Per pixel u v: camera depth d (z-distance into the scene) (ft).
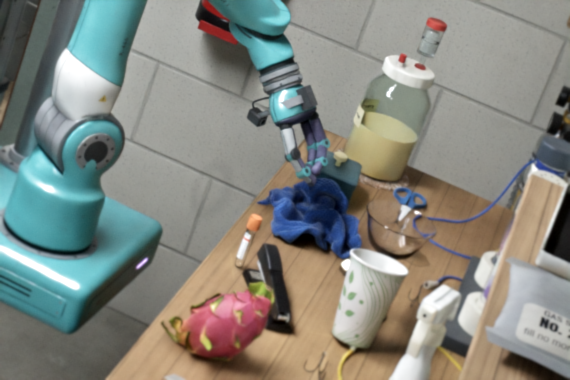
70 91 7.099
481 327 4.285
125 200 12.146
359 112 8.697
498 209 8.946
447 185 9.021
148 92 11.913
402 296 7.526
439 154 11.438
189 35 11.735
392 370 6.835
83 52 7.072
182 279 12.162
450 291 5.995
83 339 11.838
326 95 11.563
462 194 8.972
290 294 7.164
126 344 11.976
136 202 12.126
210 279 7.040
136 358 6.235
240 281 7.117
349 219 7.815
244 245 7.175
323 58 11.510
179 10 11.715
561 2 10.990
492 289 4.537
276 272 6.978
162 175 12.024
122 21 7.030
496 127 11.291
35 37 11.996
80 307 7.142
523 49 11.126
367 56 11.423
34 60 12.038
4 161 7.960
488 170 11.371
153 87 11.894
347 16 11.399
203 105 11.822
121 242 7.633
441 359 7.077
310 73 11.559
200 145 11.895
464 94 11.300
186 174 11.973
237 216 11.938
